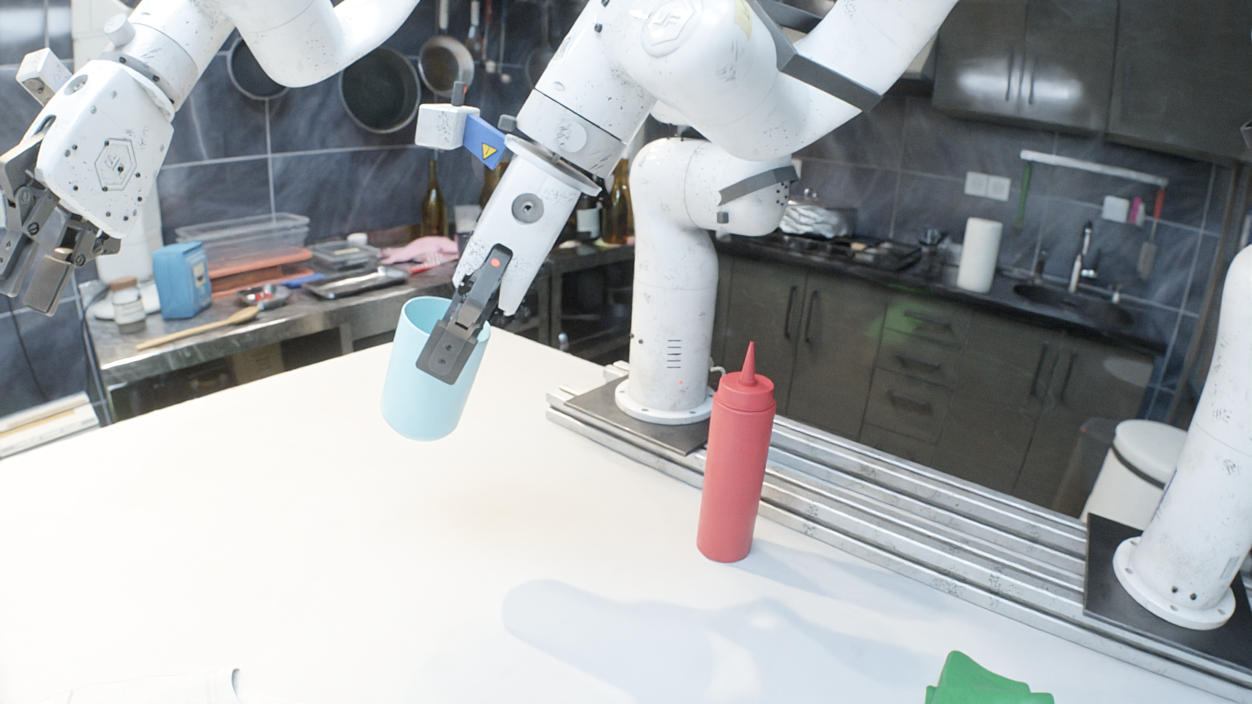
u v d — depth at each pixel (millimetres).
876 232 2374
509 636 429
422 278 1519
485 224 367
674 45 279
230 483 582
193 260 1152
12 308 1079
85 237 326
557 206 367
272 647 387
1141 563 393
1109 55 1376
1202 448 342
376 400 801
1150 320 1532
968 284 1670
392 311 1382
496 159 385
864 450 642
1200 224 1522
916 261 2073
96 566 426
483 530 552
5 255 268
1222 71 1155
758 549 541
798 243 2182
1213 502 328
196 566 455
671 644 429
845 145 2355
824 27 350
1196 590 341
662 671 404
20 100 967
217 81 1351
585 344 2067
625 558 525
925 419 1866
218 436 673
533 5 2099
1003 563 454
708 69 280
